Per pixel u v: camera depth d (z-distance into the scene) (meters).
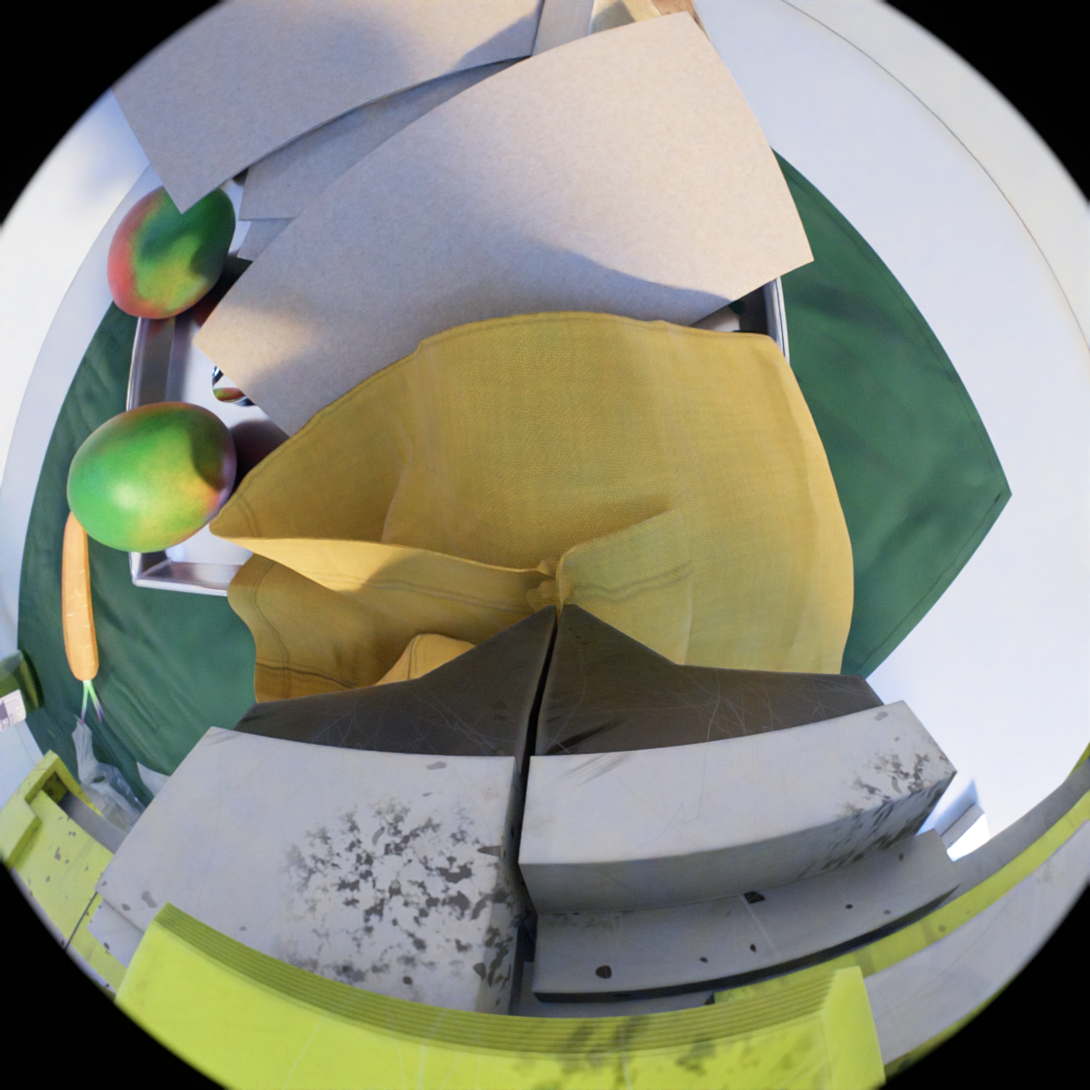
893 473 0.164
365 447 0.148
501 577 0.102
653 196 0.109
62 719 0.238
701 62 0.075
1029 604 0.166
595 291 0.130
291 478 0.139
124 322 0.176
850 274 0.153
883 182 0.140
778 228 0.119
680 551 0.105
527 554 0.105
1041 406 0.148
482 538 0.110
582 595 0.101
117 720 0.220
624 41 0.070
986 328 0.147
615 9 0.070
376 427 0.144
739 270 0.129
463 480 0.108
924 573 0.169
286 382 0.130
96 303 0.176
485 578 0.104
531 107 0.085
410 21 0.063
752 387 0.121
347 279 0.112
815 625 0.132
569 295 0.129
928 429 0.160
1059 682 0.169
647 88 0.083
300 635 0.175
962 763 0.182
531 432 0.096
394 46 0.069
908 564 0.169
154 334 0.162
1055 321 0.135
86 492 0.096
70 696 0.228
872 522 0.168
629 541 0.097
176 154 0.054
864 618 0.174
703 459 0.111
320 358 0.127
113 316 0.176
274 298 0.110
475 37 0.078
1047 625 0.166
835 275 0.154
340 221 0.099
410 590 0.117
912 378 0.157
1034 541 0.161
